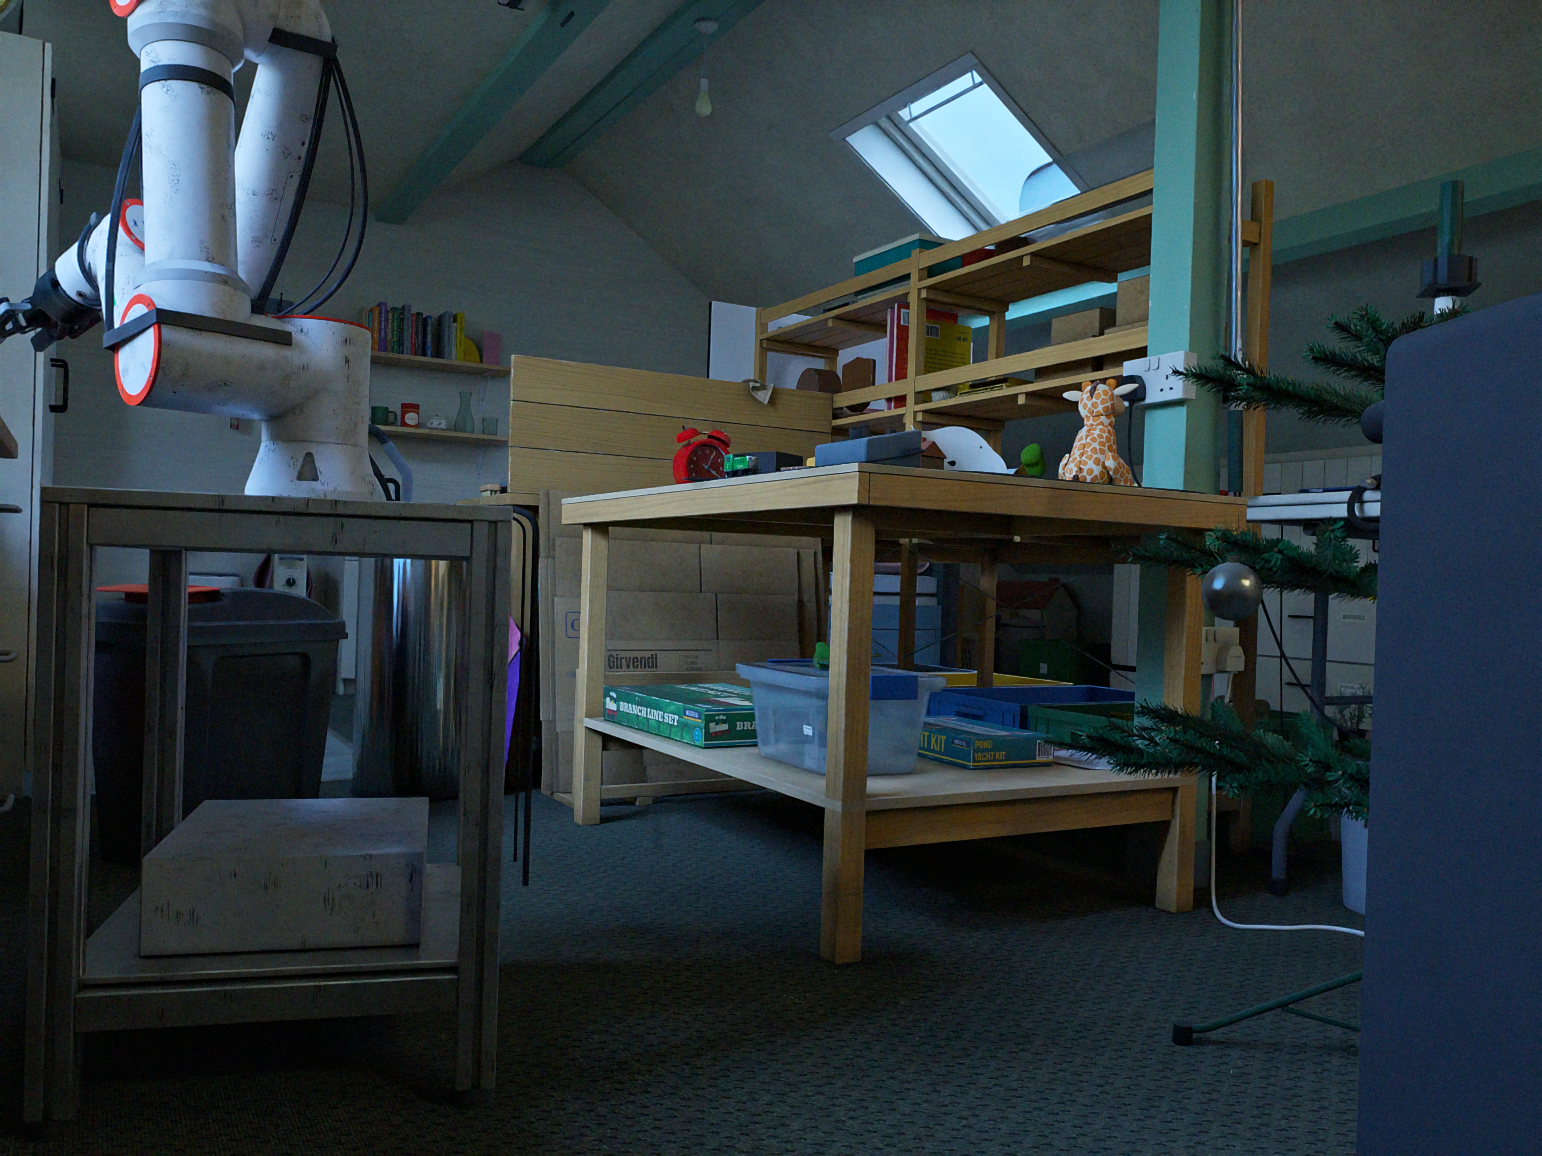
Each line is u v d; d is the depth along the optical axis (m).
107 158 4.969
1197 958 1.830
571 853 2.381
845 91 4.414
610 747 2.686
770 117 4.783
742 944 1.825
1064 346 2.660
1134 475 2.259
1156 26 3.467
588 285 6.110
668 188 5.666
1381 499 0.421
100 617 2.160
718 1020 1.509
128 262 1.484
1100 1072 1.385
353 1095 1.261
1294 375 4.496
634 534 3.110
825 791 1.775
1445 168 3.380
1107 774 2.071
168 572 1.551
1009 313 4.914
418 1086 1.288
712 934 1.871
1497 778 0.359
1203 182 2.227
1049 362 2.701
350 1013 1.205
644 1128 1.208
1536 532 0.346
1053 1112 1.275
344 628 2.415
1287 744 1.612
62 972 1.137
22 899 1.939
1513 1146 0.347
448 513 1.219
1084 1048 1.456
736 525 2.908
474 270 5.824
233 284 1.285
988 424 3.235
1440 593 0.388
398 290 5.651
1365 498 2.054
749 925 1.927
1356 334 1.246
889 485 1.694
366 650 2.867
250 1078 1.294
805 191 5.104
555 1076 1.325
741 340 3.940
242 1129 1.177
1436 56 3.103
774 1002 1.580
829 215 5.168
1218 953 1.859
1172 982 1.713
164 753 1.548
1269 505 2.226
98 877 2.087
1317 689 2.243
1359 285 3.933
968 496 1.763
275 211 1.500
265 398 1.316
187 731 2.112
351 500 1.195
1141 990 1.675
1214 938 1.939
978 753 2.069
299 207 1.494
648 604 3.078
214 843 1.296
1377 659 0.420
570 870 2.245
